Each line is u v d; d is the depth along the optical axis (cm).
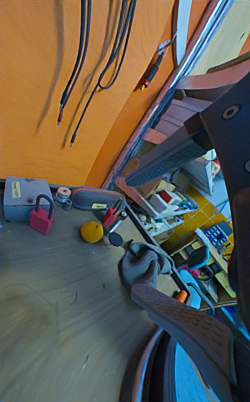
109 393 9.5
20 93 14.7
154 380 11.2
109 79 19.6
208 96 36.8
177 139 5.8
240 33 39.4
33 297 12.3
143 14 15.2
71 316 13.0
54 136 24.4
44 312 11.7
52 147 26.1
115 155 63.9
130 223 39.6
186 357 78.7
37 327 10.0
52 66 14.2
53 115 20.8
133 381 10.1
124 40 15.6
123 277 21.8
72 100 20.2
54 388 8.4
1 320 9.1
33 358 8.6
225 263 112.4
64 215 26.8
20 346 8.7
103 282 19.7
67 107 20.9
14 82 13.6
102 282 19.7
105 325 14.0
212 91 33.7
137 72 20.2
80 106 22.0
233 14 34.6
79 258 21.0
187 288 26.4
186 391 67.1
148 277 21.0
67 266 18.6
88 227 22.5
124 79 20.7
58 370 8.8
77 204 28.7
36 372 8.4
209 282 119.5
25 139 21.3
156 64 31.2
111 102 24.3
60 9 12.2
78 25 13.1
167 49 30.1
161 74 37.5
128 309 17.7
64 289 15.6
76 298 15.4
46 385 8.3
